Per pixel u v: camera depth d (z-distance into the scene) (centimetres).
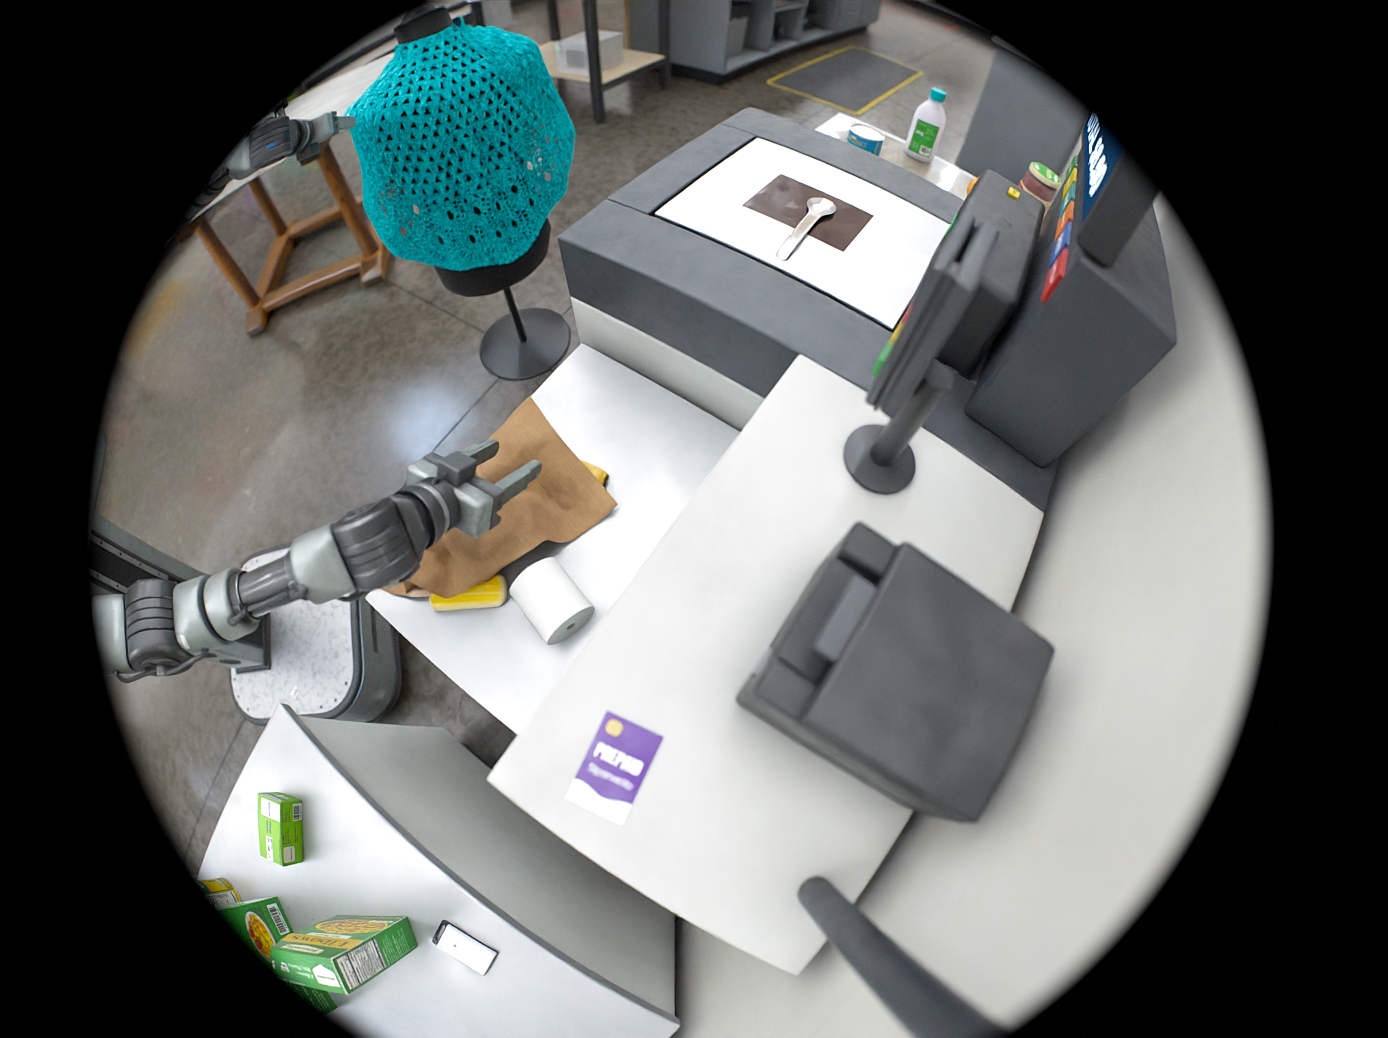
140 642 33.9
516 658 66.1
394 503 48.9
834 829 41.8
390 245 92.5
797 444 53.9
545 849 86.1
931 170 97.8
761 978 46.0
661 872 40.5
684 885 40.1
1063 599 42.2
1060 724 32.1
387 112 66.4
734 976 52.0
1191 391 31.0
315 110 111.1
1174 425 32.9
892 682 33.1
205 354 165.7
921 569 35.7
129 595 35.1
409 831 58.0
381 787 63.6
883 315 60.4
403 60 62.6
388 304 168.2
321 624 104.2
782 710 34.2
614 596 69.0
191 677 121.4
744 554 50.0
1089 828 22.1
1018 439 52.8
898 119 223.7
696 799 42.7
